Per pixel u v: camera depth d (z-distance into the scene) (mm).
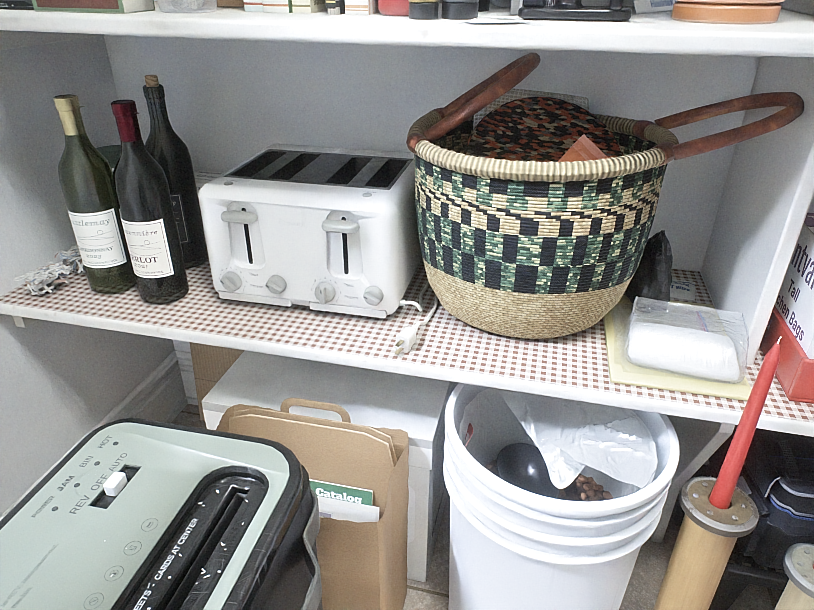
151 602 544
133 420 743
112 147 1047
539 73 960
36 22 706
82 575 553
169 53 1095
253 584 553
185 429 728
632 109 952
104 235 917
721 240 949
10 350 995
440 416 964
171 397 1442
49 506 622
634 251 769
